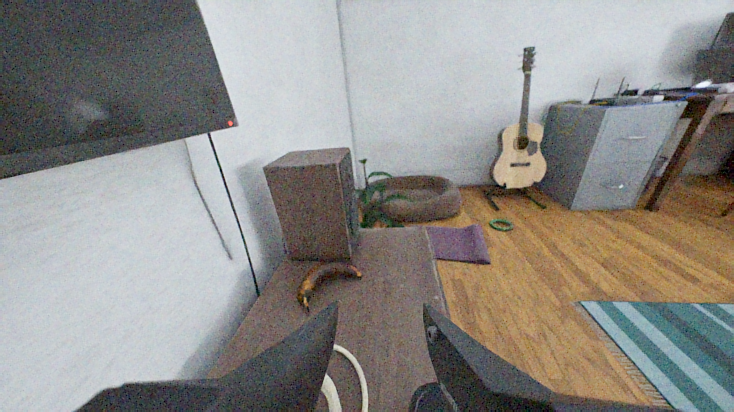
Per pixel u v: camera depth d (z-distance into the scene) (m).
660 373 0.772
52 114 0.218
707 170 2.043
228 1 0.600
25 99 0.202
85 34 0.244
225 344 0.552
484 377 0.063
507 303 1.078
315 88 1.250
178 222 0.444
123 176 0.357
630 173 1.574
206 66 0.401
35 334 0.266
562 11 1.676
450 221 1.777
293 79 0.977
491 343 0.921
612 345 0.870
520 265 1.287
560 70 1.839
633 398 0.725
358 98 2.101
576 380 0.783
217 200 0.542
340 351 0.415
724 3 1.568
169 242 0.425
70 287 0.295
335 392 0.356
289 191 0.566
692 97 1.364
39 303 0.269
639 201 1.765
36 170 0.208
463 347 0.077
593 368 0.809
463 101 2.018
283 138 0.872
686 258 1.214
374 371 0.385
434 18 1.775
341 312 0.498
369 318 0.478
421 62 1.918
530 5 1.680
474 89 1.966
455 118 2.089
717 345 0.829
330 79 1.555
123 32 0.278
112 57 0.266
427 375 0.372
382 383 0.368
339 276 0.599
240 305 0.608
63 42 0.227
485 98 1.989
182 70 0.355
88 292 0.312
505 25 1.748
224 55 0.580
